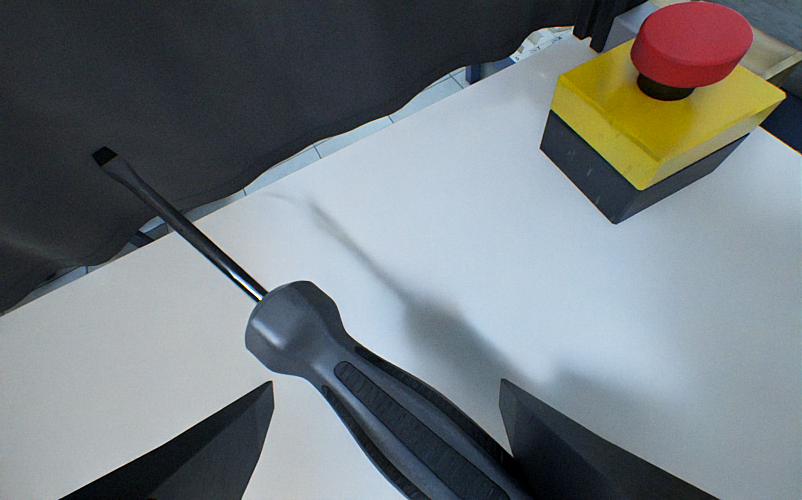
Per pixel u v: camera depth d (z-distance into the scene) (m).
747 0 0.959
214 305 0.213
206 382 0.193
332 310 0.117
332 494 0.162
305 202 0.237
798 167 0.196
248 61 0.195
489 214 0.212
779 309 0.167
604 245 0.193
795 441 0.145
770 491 0.140
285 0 0.178
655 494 0.065
